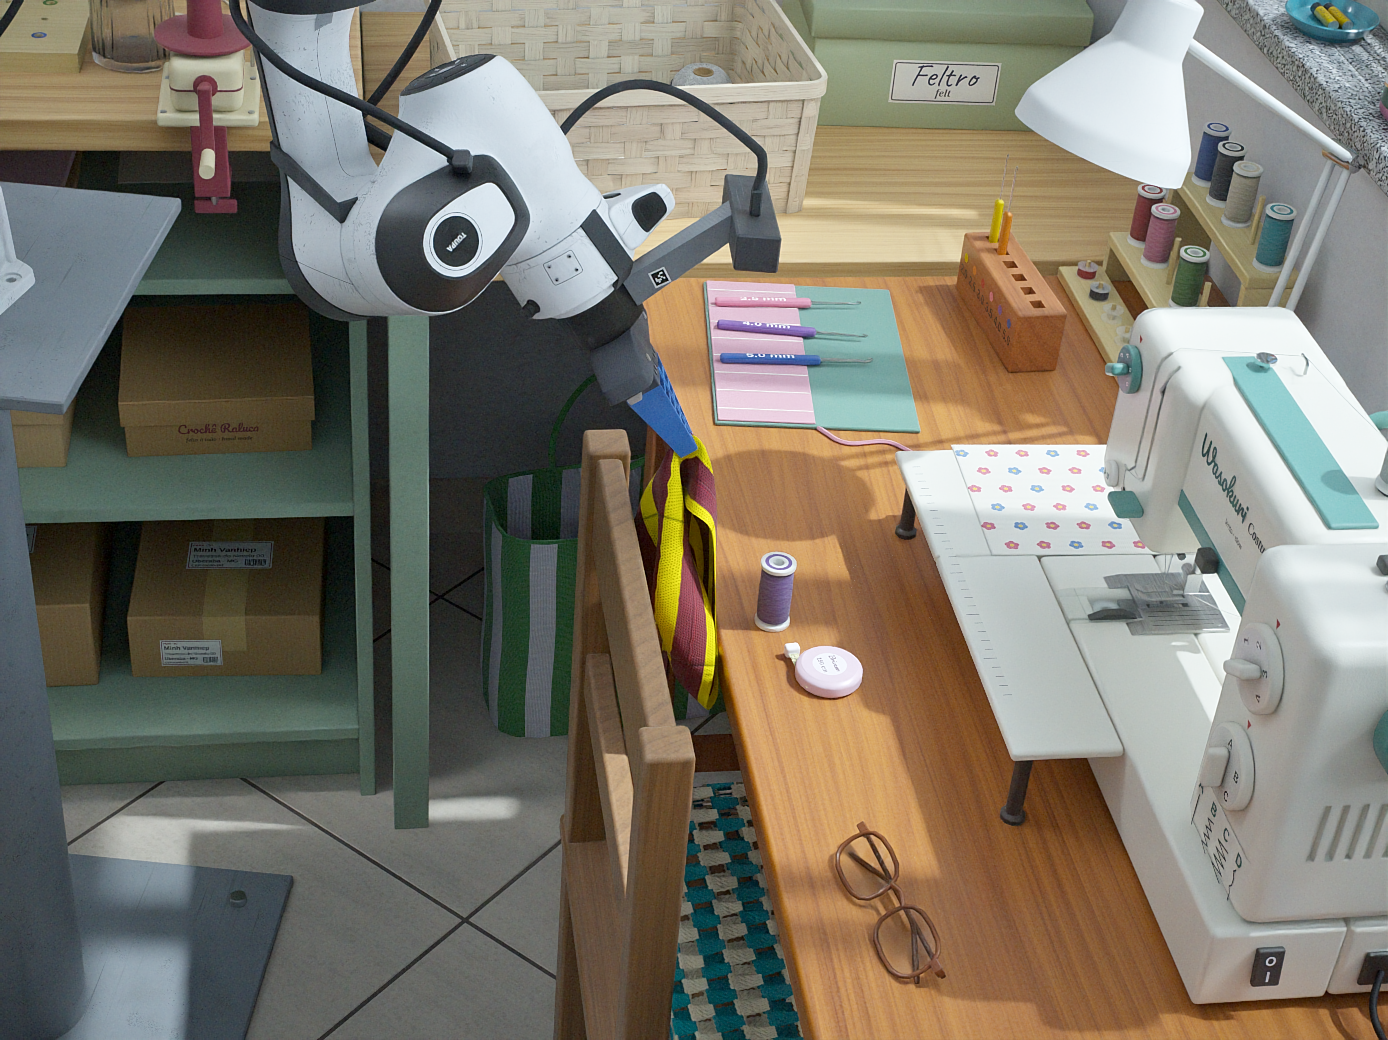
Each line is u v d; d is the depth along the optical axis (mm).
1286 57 1904
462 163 1375
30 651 1953
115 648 2578
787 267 2126
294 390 2362
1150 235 2044
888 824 1472
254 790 2552
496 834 2522
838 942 1379
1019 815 1481
